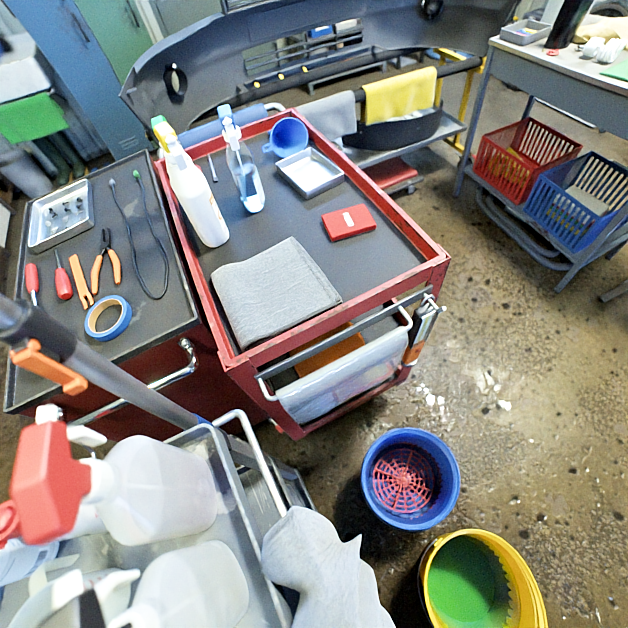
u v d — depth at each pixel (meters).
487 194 1.877
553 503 1.039
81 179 0.916
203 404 0.869
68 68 1.812
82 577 0.389
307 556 0.341
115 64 1.903
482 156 1.572
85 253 0.745
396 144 1.668
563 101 1.066
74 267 0.714
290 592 0.621
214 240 0.711
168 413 0.457
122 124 2.182
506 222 1.707
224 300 0.620
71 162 2.477
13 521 0.292
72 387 0.281
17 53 1.966
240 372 0.557
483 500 1.074
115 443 1.322
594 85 0.965
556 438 1.148
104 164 2.524
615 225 1.087
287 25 1.313
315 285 0.631
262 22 1.263
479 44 1.404
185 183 0.597
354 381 1.179
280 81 1.454
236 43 1.283
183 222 0.794
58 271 0.695
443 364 1.365
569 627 0.884
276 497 0.396
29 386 0.566
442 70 1.391
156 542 0.402
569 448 1.123
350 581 0.374
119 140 2.252
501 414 1.225
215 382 0.808
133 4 1.740
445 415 1.253
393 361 1.183
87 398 0.616
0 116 1.835
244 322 0.587
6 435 1.387
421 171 2.041
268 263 0.673
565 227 1.406
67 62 1.791
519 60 1.135
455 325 1.454
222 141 0.941
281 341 0.551
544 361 1.312
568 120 2.234
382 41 1.520
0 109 1.812
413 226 0.654
